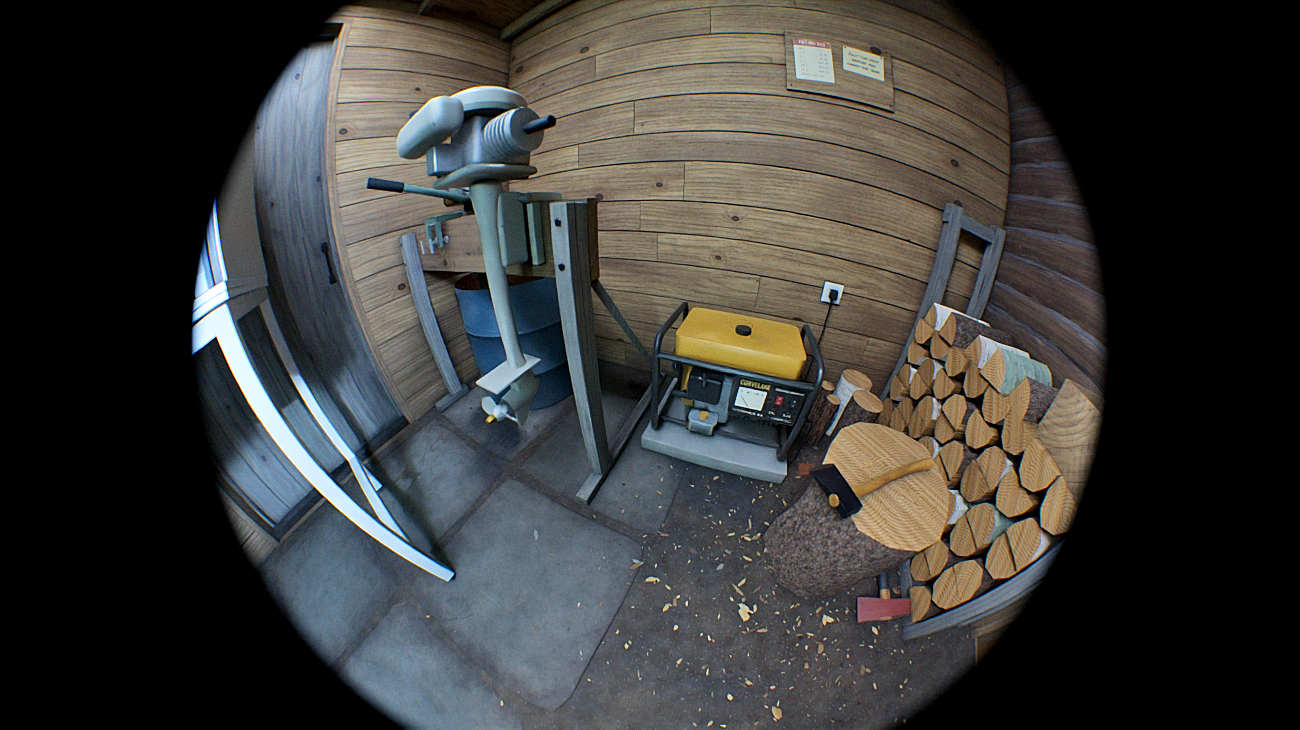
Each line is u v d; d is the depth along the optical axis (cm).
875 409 73.2
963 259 57.5
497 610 41.4
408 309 89.8
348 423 69.1
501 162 39.0
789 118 67.5
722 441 95.3
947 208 50.7
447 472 79.4
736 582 53.9
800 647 32.7
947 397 51.1
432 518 60.9
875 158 60.7
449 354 116.5
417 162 71.6
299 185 29.7
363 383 77.5
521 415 67.5
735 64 62.7
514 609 43.1
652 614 46.9
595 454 77.9
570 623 42.7
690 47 63.6
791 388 69.5
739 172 85.4
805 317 101.3
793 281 98.3
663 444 95.0
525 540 63.1
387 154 57.0
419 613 31.6
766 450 90.2
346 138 37.0
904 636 21.9
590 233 52.3
